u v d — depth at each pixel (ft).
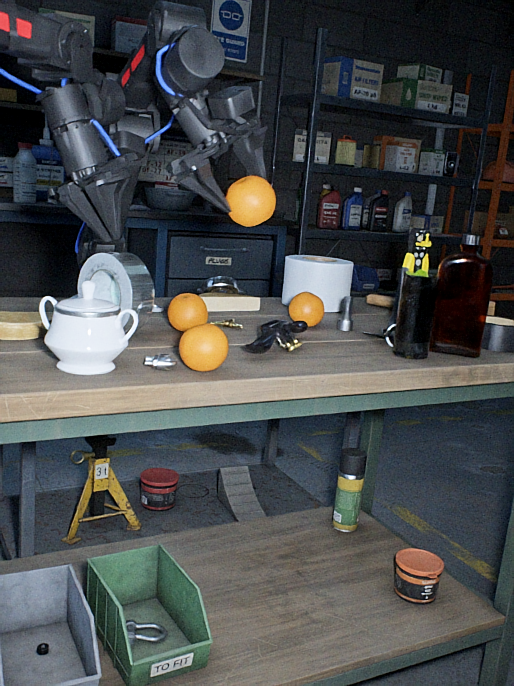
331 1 13.175
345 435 6.681
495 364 4.116
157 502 6.721
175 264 10.763
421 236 4.671
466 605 5.030
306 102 12.245
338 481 5.896
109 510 6.687
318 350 4.042
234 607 4.757
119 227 3.248
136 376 3.230
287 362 3.718
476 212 15.431
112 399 3.050
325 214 12.955
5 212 9.428
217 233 11.060
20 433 3.003
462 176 15.672
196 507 6.906
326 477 8.963
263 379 3.390
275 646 4.402
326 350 4.059
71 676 3.949
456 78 14.936
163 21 3.106
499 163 14.303
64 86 3.064
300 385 3.496
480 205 16.155
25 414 2.889
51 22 2.913
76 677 3.945
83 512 6.171
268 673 4.158
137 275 3.816
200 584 4.983
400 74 13.466
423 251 4.736
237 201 3.243
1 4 2.686
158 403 3.158
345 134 14.022
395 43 14.035
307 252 14.296
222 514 6.815
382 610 4.878
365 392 3.704
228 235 11.133
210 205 11.491
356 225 13.362
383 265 15.271
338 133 13.943
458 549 7.467
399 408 12.027
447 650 4.731
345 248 14.703
